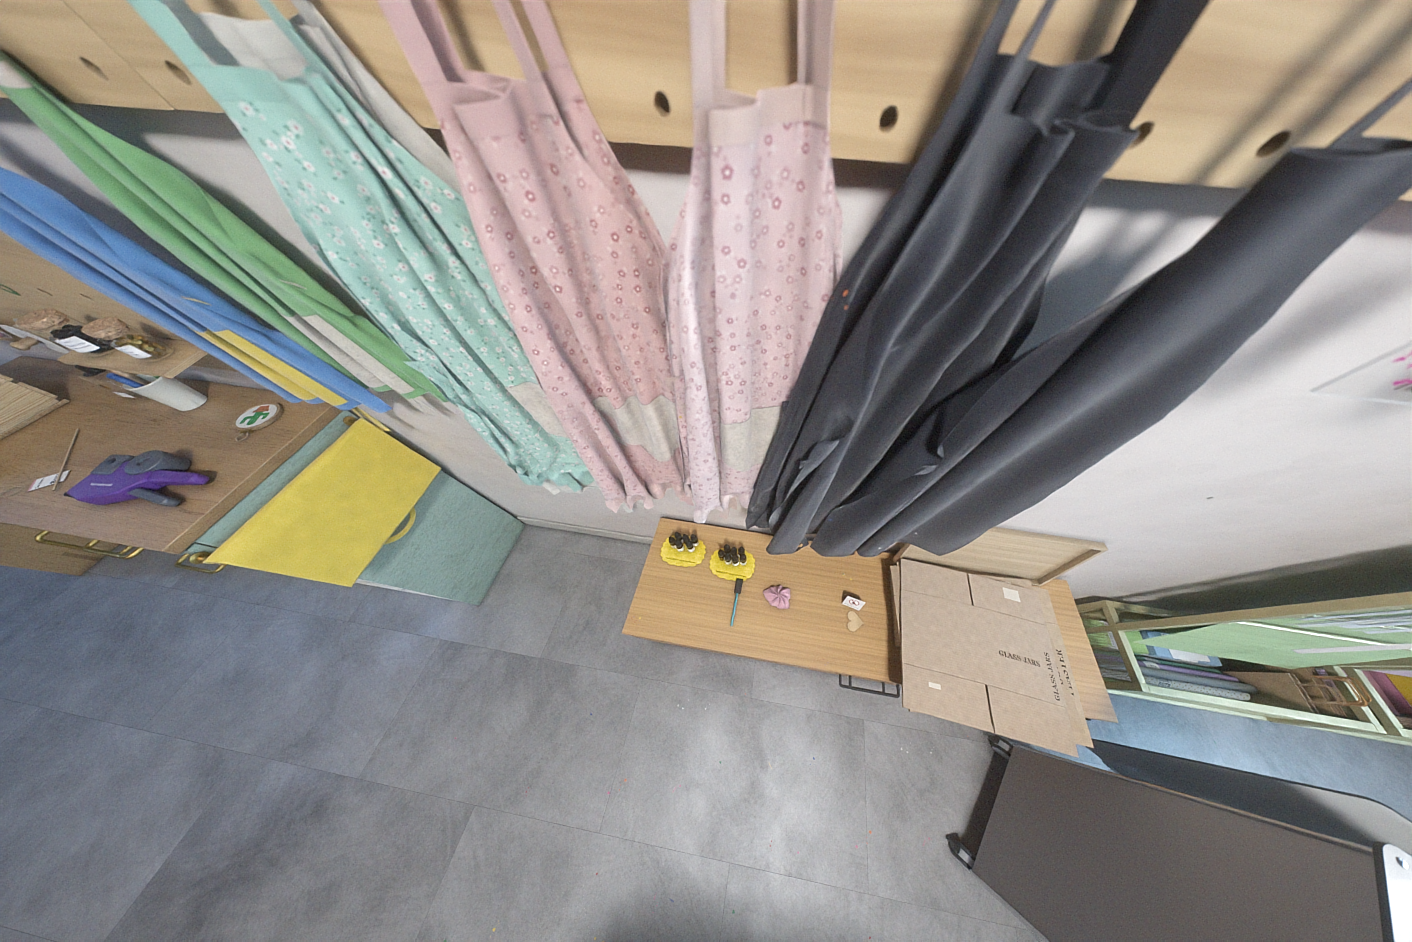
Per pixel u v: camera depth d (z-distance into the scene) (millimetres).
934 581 1020
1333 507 642
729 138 229
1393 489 579
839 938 968
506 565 1542
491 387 554
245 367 671
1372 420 474
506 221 311
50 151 441
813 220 288
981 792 1146
